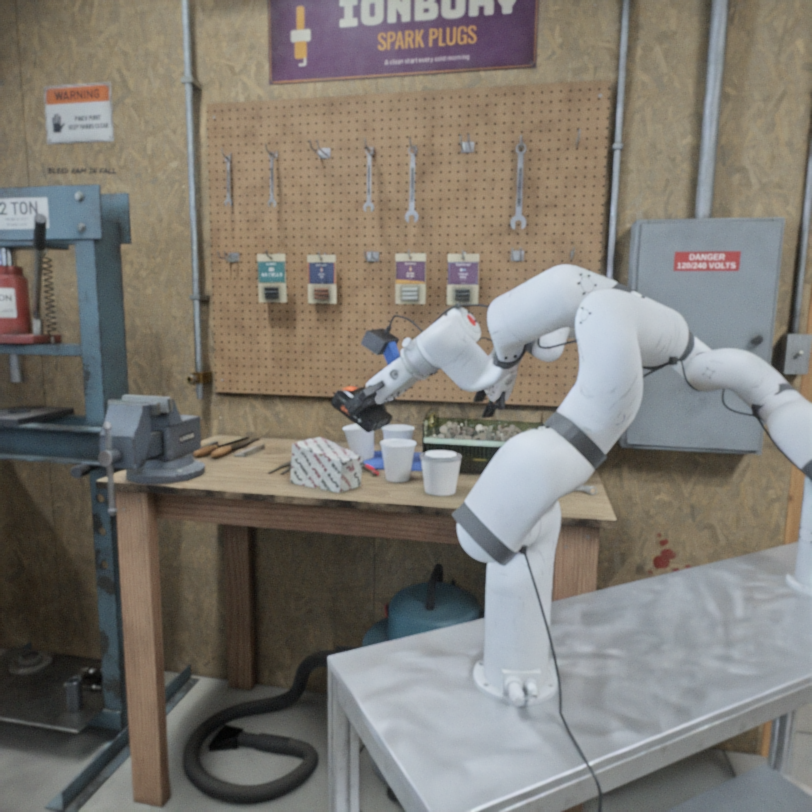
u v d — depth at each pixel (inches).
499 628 35.10
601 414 30.30
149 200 79.44
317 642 83.61
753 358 49.61
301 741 72.64
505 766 29.98
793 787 55.64
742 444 65.34
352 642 82.54
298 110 73.04
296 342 77.21
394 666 38.37
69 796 64.64
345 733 39.31
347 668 38.08
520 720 33.40
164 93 77.00
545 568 34.53
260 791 65.27
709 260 63.47
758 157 64.81
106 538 70.04
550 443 29.84
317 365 77.08
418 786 28.64
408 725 32.88
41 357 86.07
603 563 74.20
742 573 53.07
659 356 31.79
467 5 68.39
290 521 58.69
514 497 30.34
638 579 73.62
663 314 31.24
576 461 30.54
